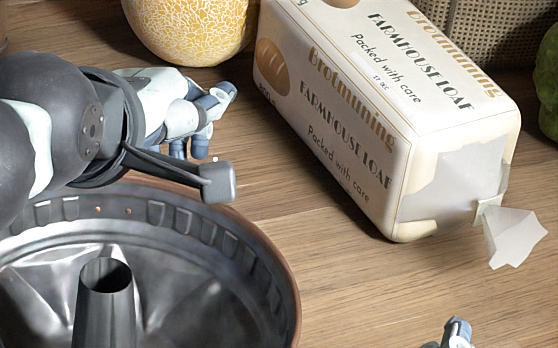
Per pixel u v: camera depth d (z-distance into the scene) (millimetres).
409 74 987
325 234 1013
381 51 1006
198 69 1161
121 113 677
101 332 791
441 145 945
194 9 1079
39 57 625
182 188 886
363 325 942
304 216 1026
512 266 1007
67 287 902
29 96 610
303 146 1093
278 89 1090
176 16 1082
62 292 900
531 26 1160
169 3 1079
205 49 1104
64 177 629
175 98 767
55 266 895
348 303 958
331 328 937
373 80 979
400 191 966
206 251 896
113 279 812
